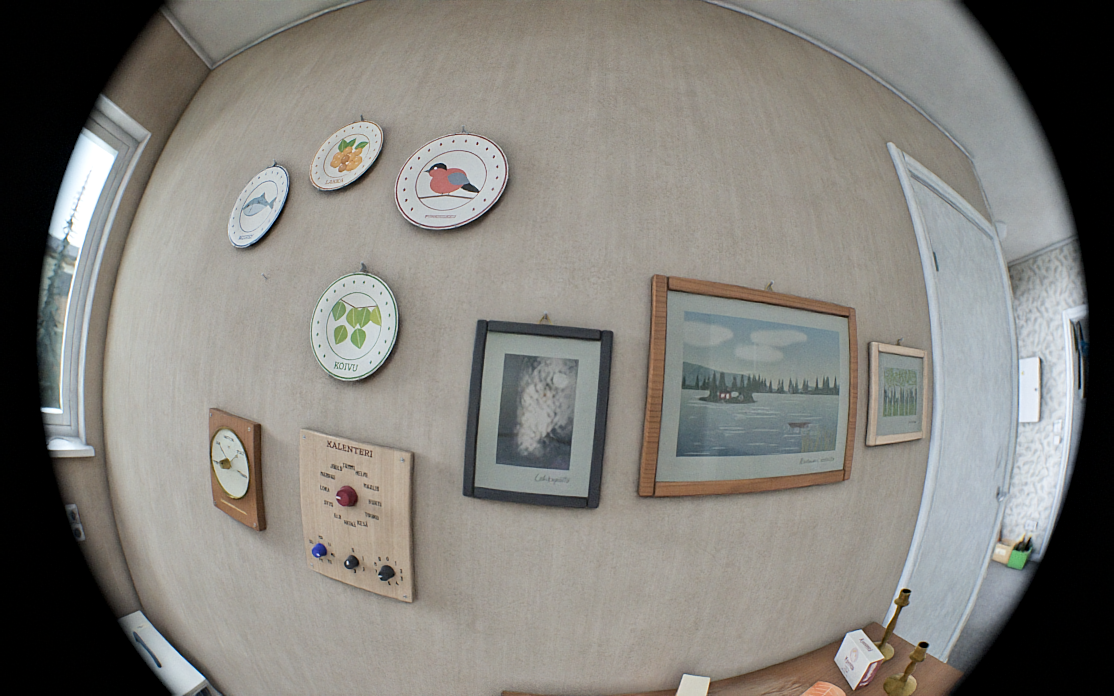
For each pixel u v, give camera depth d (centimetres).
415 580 43.4
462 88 55.5
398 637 41.4
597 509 46.1
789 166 55.3
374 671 39.5
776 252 52.4
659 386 47.0
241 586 39.9
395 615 42.1
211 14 35.4
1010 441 47.9
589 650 42.4
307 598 41.3
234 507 40.9
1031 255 83.3
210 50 52.1
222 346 47.2
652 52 58.6
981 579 38.8
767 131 56.4
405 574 42.1
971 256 57.3
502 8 60.4
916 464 47.7
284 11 54.8
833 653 37.6
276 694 34.1
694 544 45.5
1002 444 48.8
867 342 50.8
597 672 41.6
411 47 57.7
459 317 49.3
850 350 49.0
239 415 45.6
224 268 49.3
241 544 41.7
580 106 55.2
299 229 50.7
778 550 45.4
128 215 47.9
